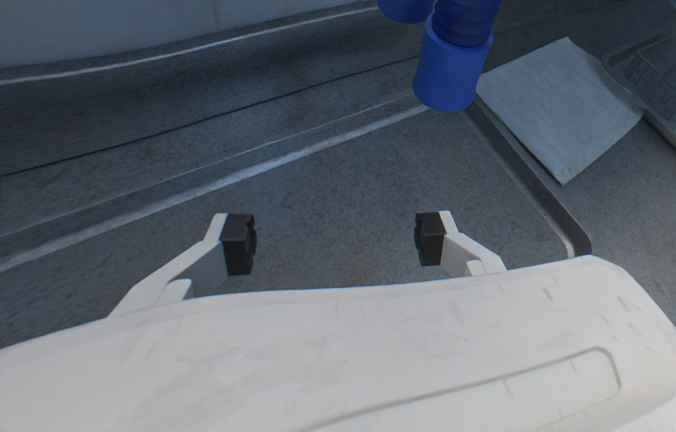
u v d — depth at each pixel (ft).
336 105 1.395
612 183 1.589
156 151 0.987
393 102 1.397
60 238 0.770
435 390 0.254
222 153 0.990
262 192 1.040
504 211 1.317
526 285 0.388
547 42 2.162
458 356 0.288
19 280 0.725
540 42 2.140
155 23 0.871
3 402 0.207
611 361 0.312
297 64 1.284
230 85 1.122
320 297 0.308
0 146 0.794
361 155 1.275
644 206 1.552
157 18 0.867
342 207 1.117
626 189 1.589
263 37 1.108
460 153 1.431
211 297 0.274
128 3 0.798
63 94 0.790
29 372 0.218
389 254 1.068
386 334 0.292
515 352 0.304
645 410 0.242
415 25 1.587
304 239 0.997
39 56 0.762
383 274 1.018
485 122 1.508
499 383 0.277
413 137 1.408
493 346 0.306
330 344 0.266
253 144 1.055
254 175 1.065
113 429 0.199
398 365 0.266
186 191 0.927
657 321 0.343
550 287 0.391
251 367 0.233
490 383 0.276
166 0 0.856
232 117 1.180
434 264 0.494
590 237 1.253
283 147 1.130
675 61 2.501
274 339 0.256
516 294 0.373
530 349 0.310
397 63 1.663
